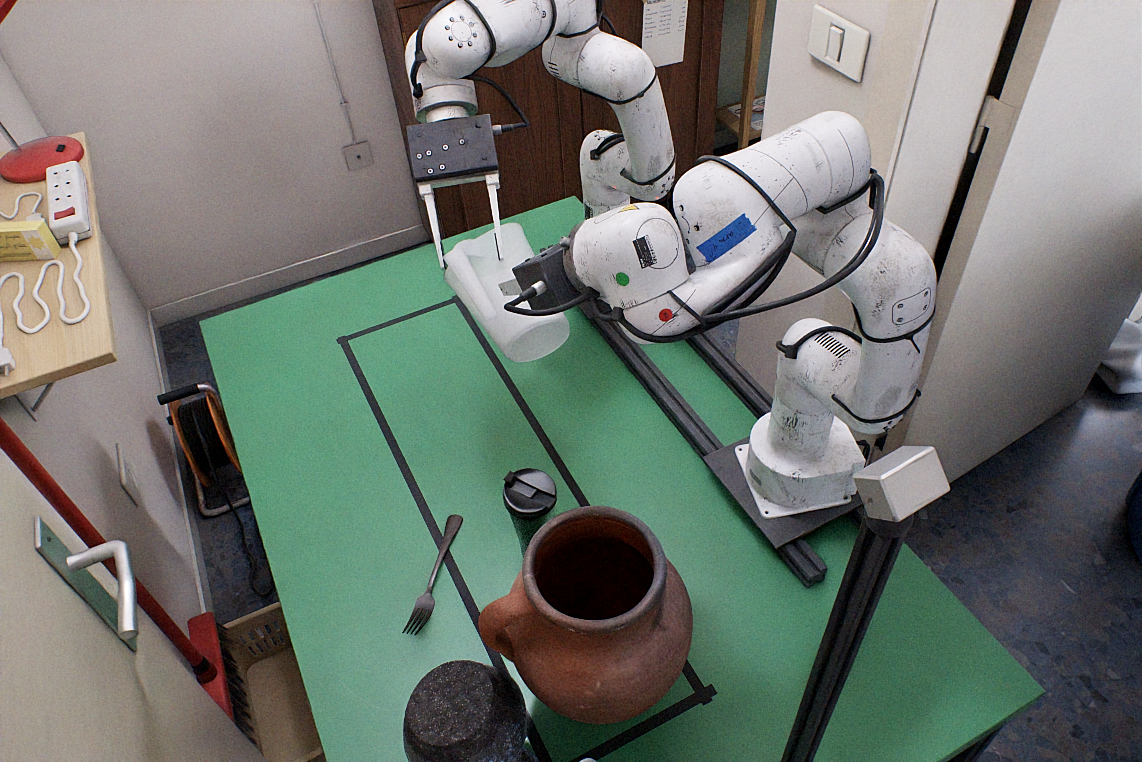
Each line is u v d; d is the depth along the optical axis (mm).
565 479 1246
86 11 2034
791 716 984
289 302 1573
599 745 972
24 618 694
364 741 991
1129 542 1925
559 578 1003
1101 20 1154
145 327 2482
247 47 2248
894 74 1149
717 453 1219
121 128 2237
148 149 2302
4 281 1321
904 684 1003
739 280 729
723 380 1364
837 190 770
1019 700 983
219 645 1539
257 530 2071
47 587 762
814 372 964
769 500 1145
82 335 1221
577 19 1110
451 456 1289
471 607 1106
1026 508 2004
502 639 851
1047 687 1702
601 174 1319
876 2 1148
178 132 2309
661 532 1172
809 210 774
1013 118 1200
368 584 1139
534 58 2316
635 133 1168
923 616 1063
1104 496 2016
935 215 1348
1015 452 2122
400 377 1417
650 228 693
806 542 1148
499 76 2304
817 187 751
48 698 682
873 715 980
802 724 724
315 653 1073
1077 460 2094
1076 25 1128
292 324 1528
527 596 820
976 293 1472
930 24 1078
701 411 1326
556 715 1000
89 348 1200
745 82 2740
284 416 1368
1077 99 1251
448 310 1532
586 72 1129
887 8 1134
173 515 1939
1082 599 1832
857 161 760
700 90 2641
